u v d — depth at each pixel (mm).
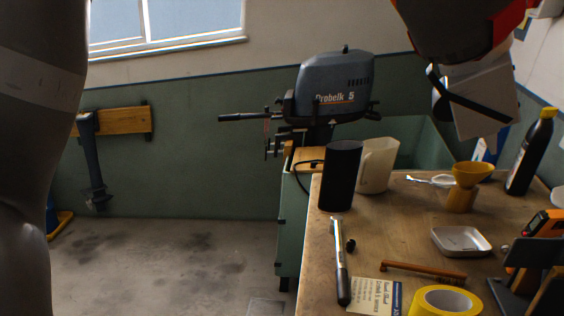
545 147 1090
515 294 849
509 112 490
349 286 975
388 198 1294
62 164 3567
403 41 2255
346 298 904
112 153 3325
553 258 749
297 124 2110
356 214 1245
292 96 2096
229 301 2452
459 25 432
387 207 1249
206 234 3169
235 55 2588
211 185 3182
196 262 2865
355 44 2338
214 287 2591
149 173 3314
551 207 1107
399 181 1377
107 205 3660
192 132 2984
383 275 988
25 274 427
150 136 3106
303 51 2447
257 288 2511
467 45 445
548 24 1333
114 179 3468
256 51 2533
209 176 3143
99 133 3180
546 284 739
